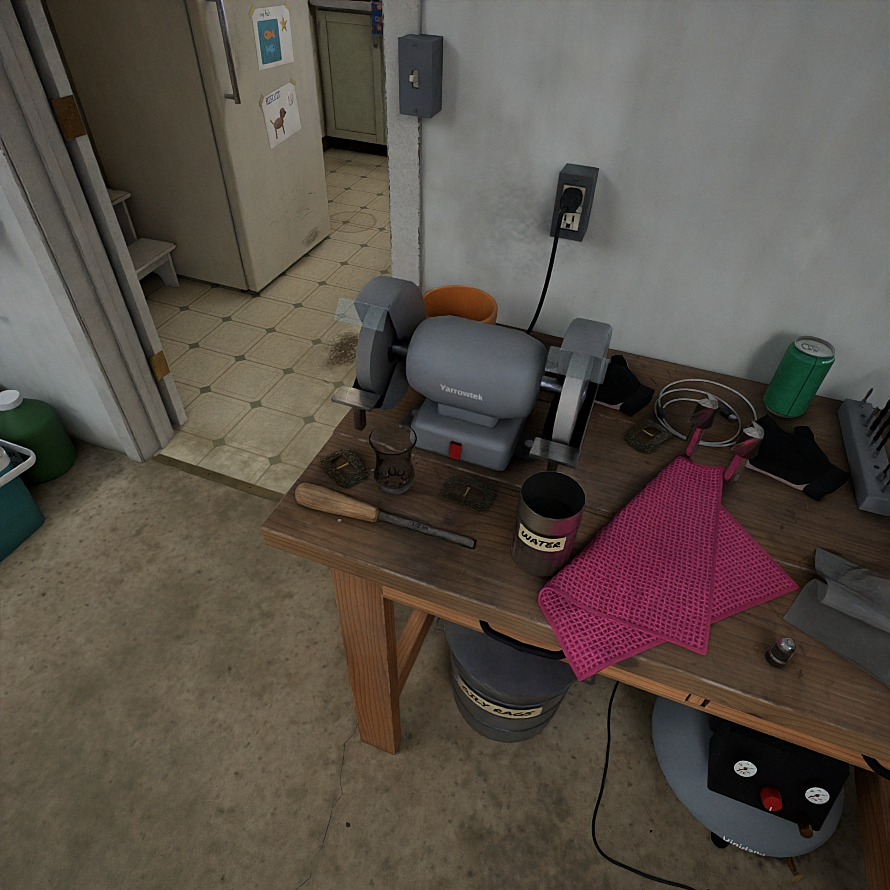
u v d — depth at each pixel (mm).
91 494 1927
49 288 1605
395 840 1261
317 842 1254
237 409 2248
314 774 1349
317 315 2740
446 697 1484
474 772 1361
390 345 856
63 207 1507
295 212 2906
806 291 944
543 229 1032
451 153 1005
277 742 1396
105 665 1518
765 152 846
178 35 2142
